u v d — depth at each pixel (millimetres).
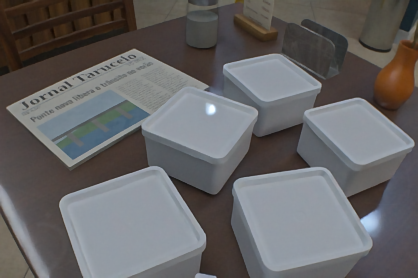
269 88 521
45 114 559
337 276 366
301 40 678
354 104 504
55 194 455
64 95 596
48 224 422
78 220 348
